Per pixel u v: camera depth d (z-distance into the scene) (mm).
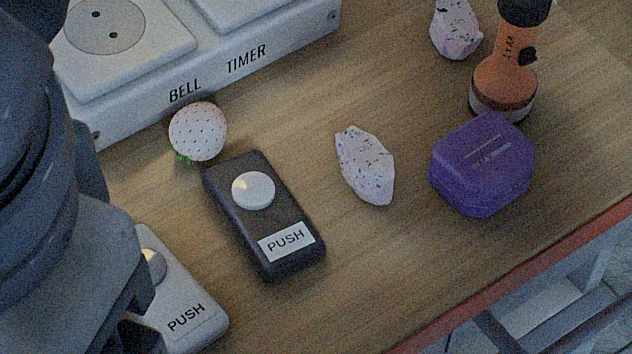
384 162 785
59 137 279
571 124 851
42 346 292
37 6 375
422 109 852
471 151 795
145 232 763
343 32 887
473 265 784
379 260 782
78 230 305
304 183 812
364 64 872
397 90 860
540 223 804
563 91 867
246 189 780
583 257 897
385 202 798
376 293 769
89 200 310
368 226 796
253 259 763
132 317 739
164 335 725
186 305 736
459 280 777
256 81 858
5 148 262
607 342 1796
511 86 820
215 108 801
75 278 298
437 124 845
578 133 847
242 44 829
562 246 807
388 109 850
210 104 802
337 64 870
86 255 301
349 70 868
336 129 838
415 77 867
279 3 837
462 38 856
